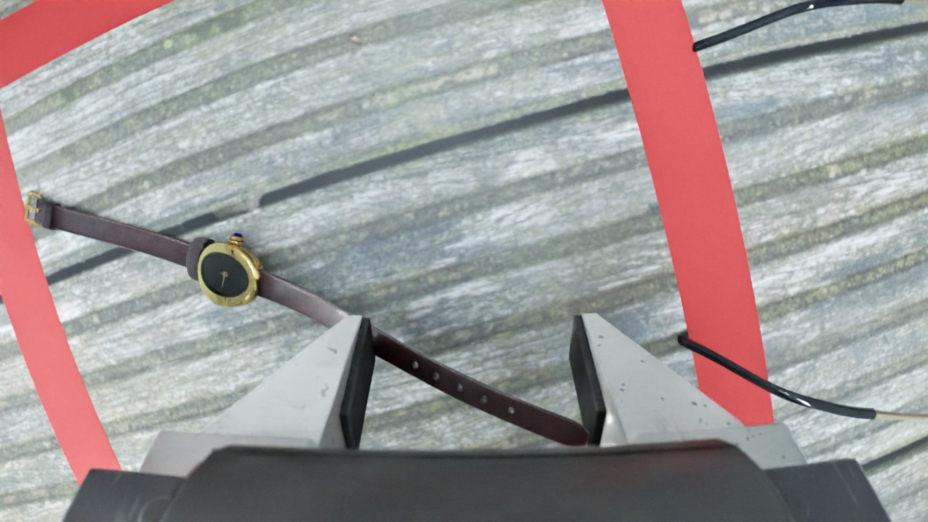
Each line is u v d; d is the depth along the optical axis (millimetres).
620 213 171
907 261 175
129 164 166
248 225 170
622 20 162
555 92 166
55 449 180
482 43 163
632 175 169
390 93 165
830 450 184
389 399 178
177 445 86
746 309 176
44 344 174
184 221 169
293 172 168
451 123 166
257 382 177
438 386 130
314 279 172
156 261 171
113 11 158
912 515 190
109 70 161
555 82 165
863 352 179
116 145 165
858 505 65
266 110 165
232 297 159
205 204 169
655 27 163
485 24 162
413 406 179
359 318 135
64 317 173
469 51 163
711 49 164
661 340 177
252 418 99
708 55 164
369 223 170
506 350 176
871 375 180
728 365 164
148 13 159
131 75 162
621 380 112
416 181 169
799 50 164
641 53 164
